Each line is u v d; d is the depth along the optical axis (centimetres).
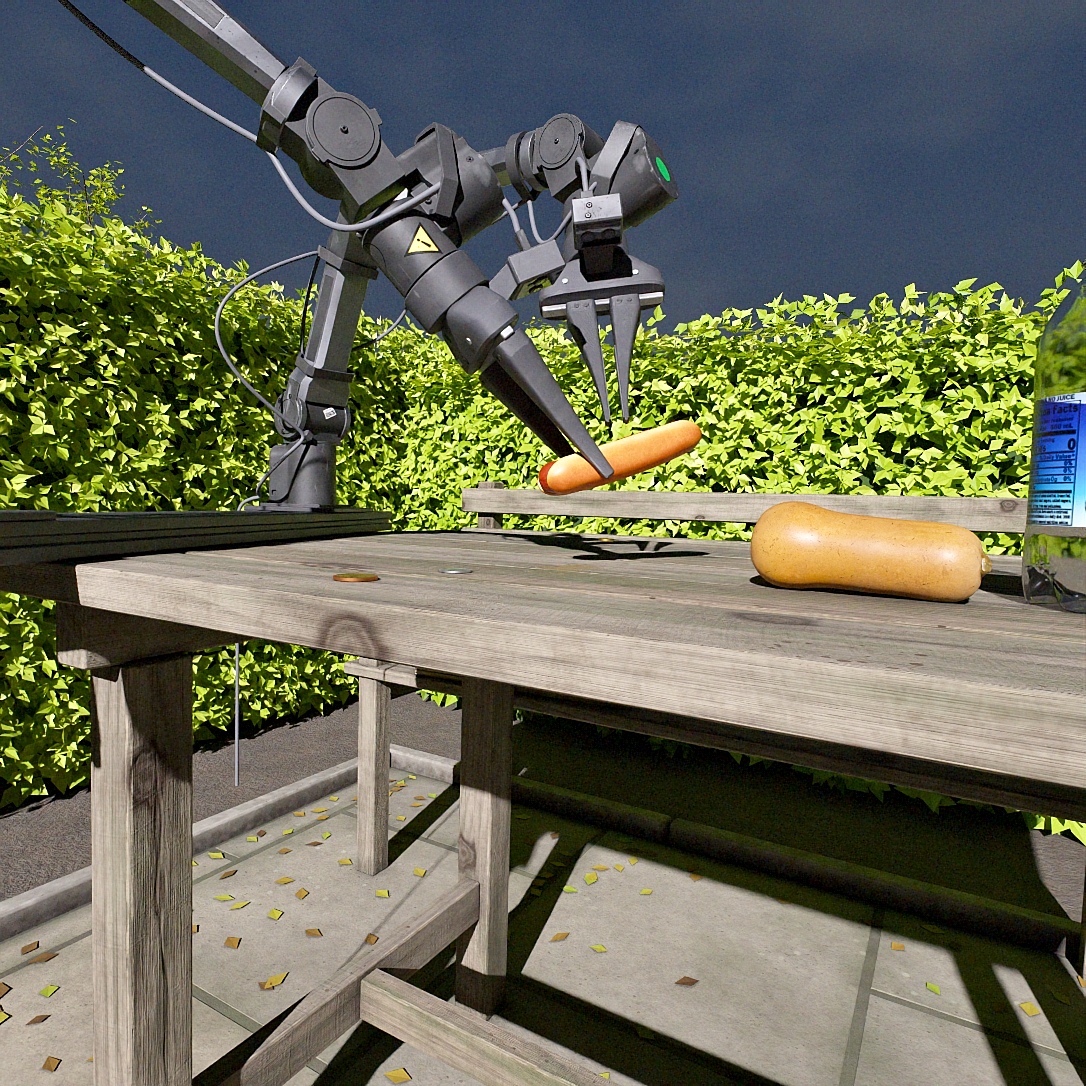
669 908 140.4
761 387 204.5
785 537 45.0
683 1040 105.8
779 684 25.8
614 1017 110.2
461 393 259.3
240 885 144.4
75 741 183.1
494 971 109.3
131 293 191.6
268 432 228.6
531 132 72.3
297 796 180.4
